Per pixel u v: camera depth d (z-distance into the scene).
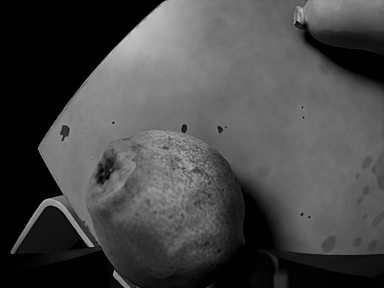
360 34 0.083
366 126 0.110
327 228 0.118
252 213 0.128
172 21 0.130
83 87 0.146
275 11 0.117
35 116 1.068
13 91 0.942
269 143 0.124
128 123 0.140
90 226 0.152
